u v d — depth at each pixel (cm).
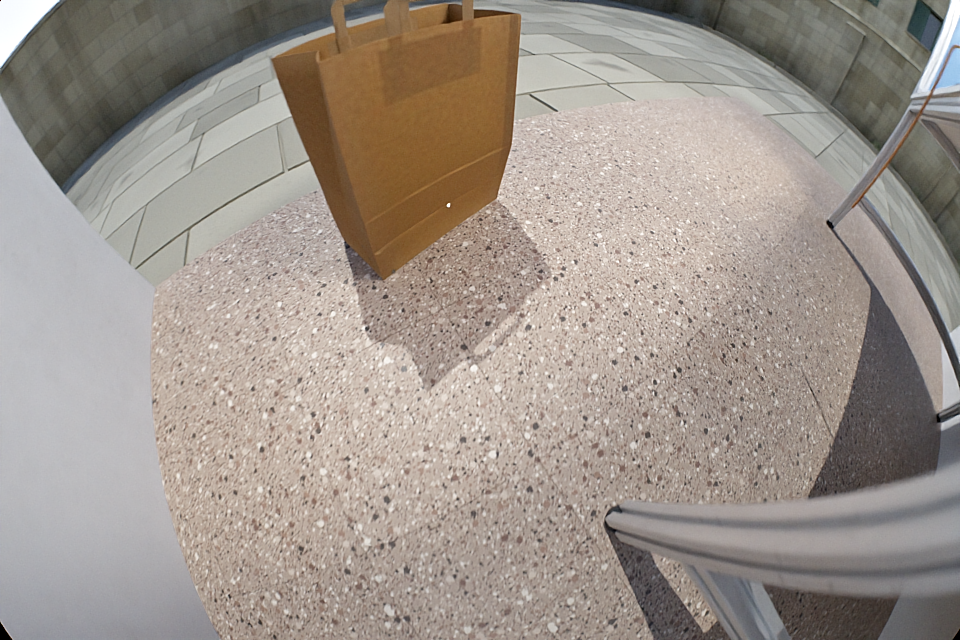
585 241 64.6
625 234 66.1
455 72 35.9
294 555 34.8
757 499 37.7
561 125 89.2
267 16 218.3
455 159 49.0
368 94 30.0
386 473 42.7
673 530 22.3
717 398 47.8
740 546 13.3
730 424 45.2
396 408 47.6
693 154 87.3
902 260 47.2
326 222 67.2
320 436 44.8
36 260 17.0
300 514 38.3
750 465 41.0
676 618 29.2
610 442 45.1
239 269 61.0
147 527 26.2
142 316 50.3
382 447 44.6
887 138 193.7
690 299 58.1
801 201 82.7
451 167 49.8
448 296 57.6
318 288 58.3
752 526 14.9
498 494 41.6
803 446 41.1
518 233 65.2
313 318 55.1
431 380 50.0
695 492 40.0
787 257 66.2
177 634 16.0
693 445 44.0
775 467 40.1
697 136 95.2
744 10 314.3
